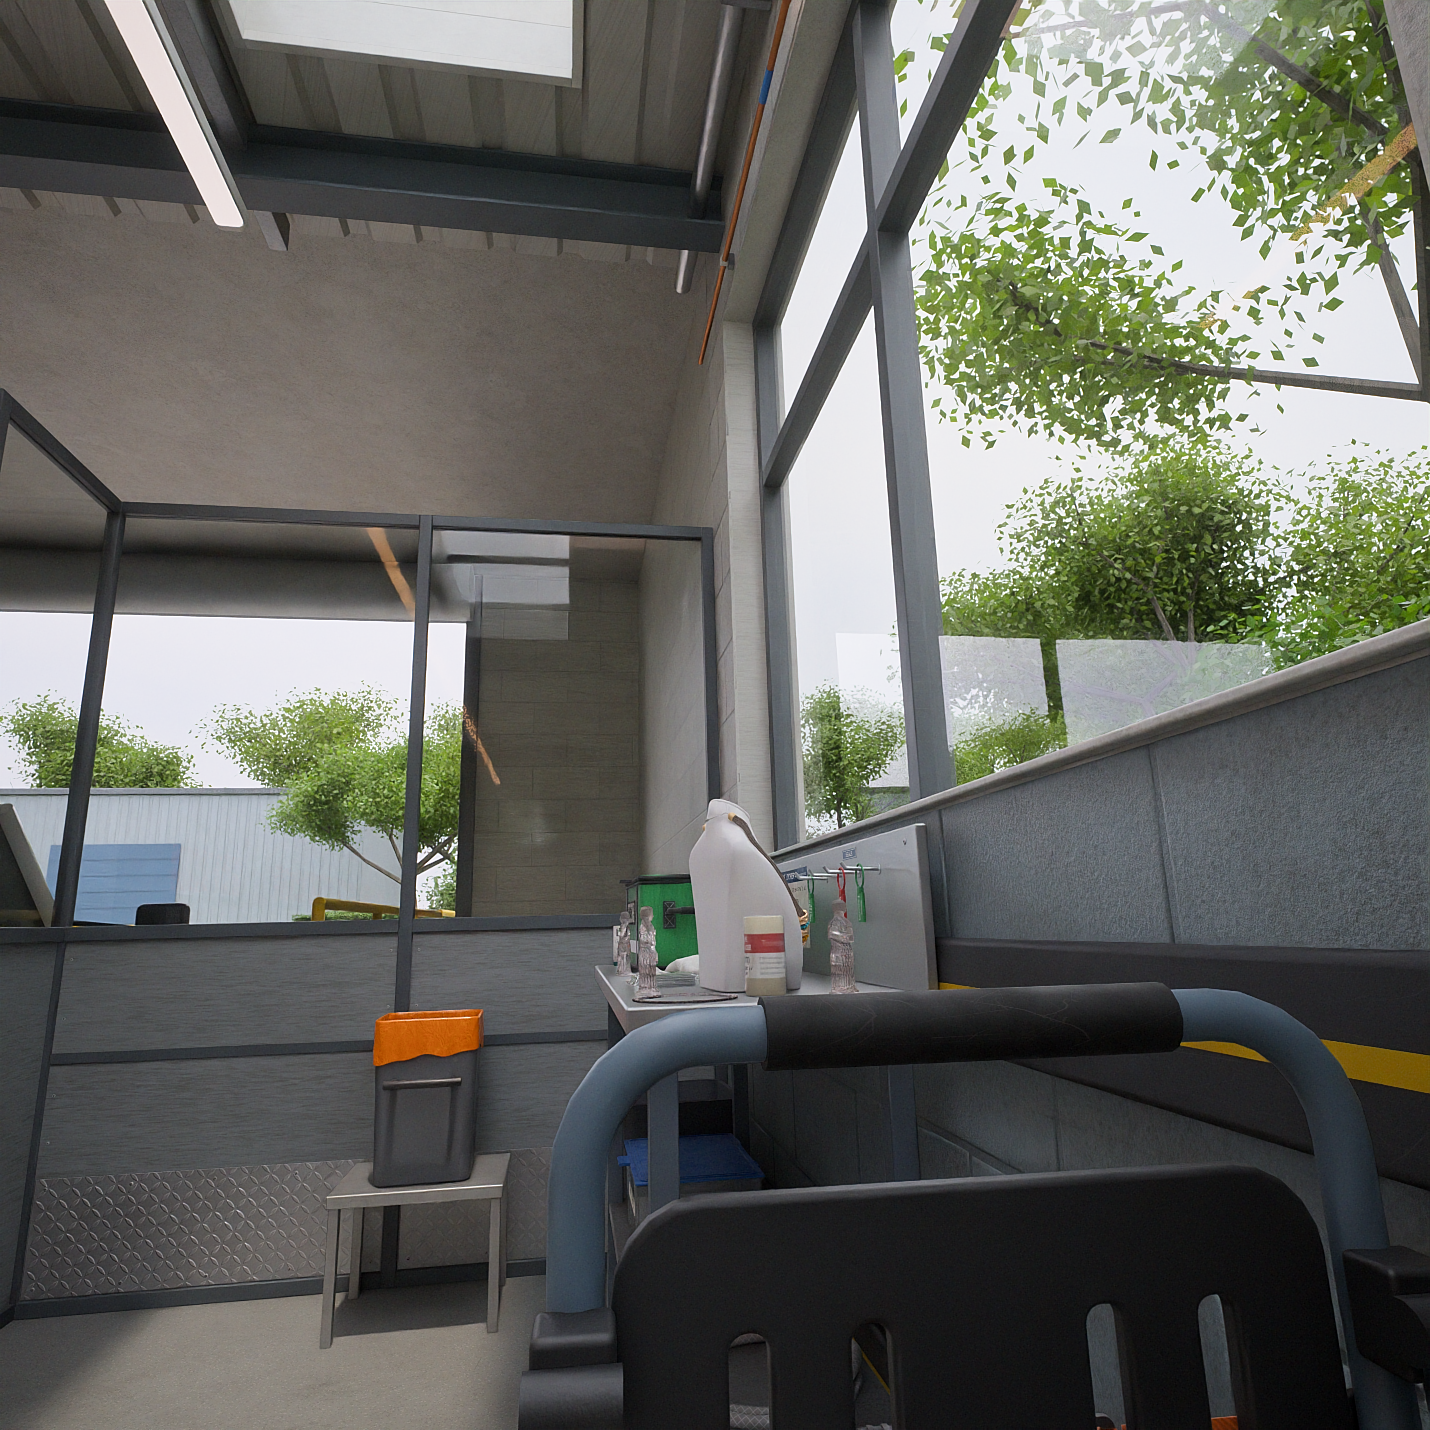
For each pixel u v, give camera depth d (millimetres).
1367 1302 404
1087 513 11278
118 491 5052
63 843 2592
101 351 3844
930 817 1231
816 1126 1772
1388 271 6687
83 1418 1840
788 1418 385
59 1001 2514
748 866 1239
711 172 2810
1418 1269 396
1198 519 11922
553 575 6424
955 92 1484
